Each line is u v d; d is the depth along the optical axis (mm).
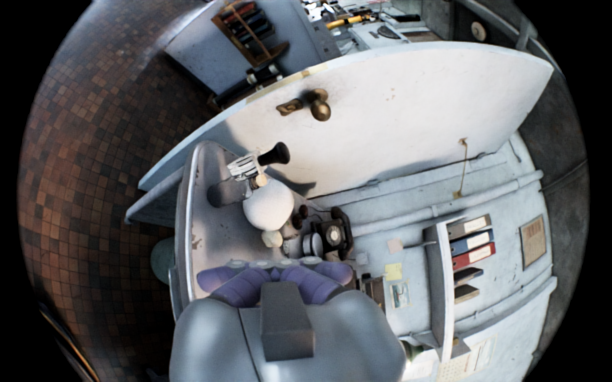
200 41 764
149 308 521
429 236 702
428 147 630
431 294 690
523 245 457
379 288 574
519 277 424
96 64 275
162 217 532
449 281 505
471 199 668
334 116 452
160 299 599
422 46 236
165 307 605
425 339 564
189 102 1038
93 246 356
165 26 686
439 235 575
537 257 360
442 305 516
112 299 360
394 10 1326
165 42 740
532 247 409
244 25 656
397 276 809
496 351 312
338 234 704
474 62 212
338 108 423
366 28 1137
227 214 294
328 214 1055
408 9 1108
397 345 54
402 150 648
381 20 1261
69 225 252
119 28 300
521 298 360
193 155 253
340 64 302
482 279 576
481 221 509
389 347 52
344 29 1342
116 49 368
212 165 283
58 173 204
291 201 332
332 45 984
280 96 368
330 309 68
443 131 517
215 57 931
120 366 198
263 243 372
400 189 912
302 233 579
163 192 347
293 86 344
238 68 1079
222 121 409
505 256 529
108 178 482
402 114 445
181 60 848
